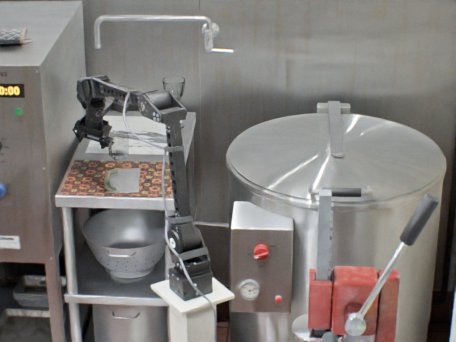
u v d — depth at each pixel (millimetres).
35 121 3336
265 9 3915
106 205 3422
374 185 3395
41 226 3485
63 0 3947
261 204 3453
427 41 3925
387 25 3910
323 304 2056
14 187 3434
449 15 3879
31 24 3639
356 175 3451
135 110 4106
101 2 3941
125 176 3540
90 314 4374
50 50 3395
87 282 3667
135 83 4062
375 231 3383
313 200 3343
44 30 3576
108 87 3320
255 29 3948
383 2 3876
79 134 3568
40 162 3392
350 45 3950
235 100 4065
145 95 3077
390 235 3409
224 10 3926
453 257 4283
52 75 3435
